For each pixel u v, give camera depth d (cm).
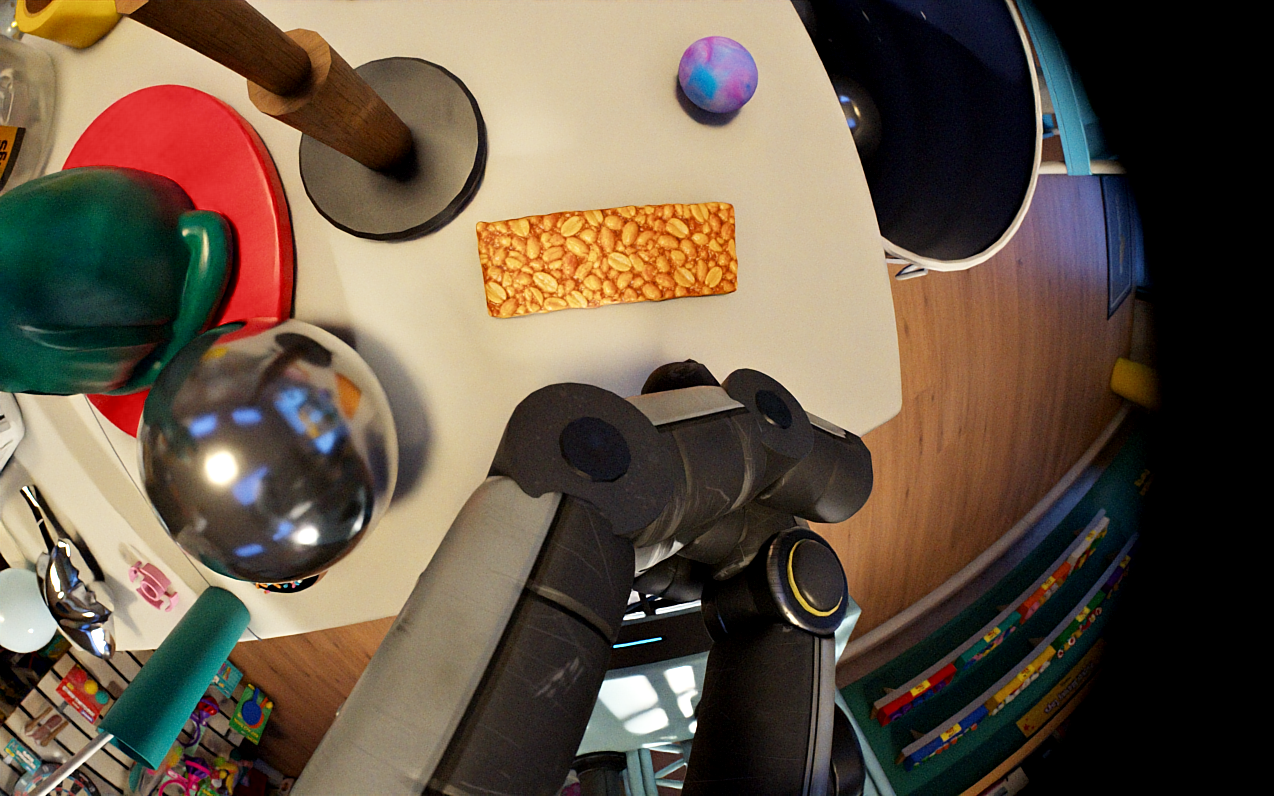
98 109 16.0
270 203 17.0
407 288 19.4
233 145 16.0
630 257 17.0
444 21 15.0
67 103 15.6
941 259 29.9
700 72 12.9
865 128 43.6
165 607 30.0
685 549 9.1
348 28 15.1
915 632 110.0
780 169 16.2
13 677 138.5
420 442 22.1
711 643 36.0
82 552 28.1
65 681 75.7
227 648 24.6
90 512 26.9
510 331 19.9
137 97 14.8
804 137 15.5
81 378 13.7
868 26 38.0
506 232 17.0
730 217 16.1
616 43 15.0
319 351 14.1
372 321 20.1
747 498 6.2
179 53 15.1
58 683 77.7
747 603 7.9
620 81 15.6
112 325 13.4
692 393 6.5
